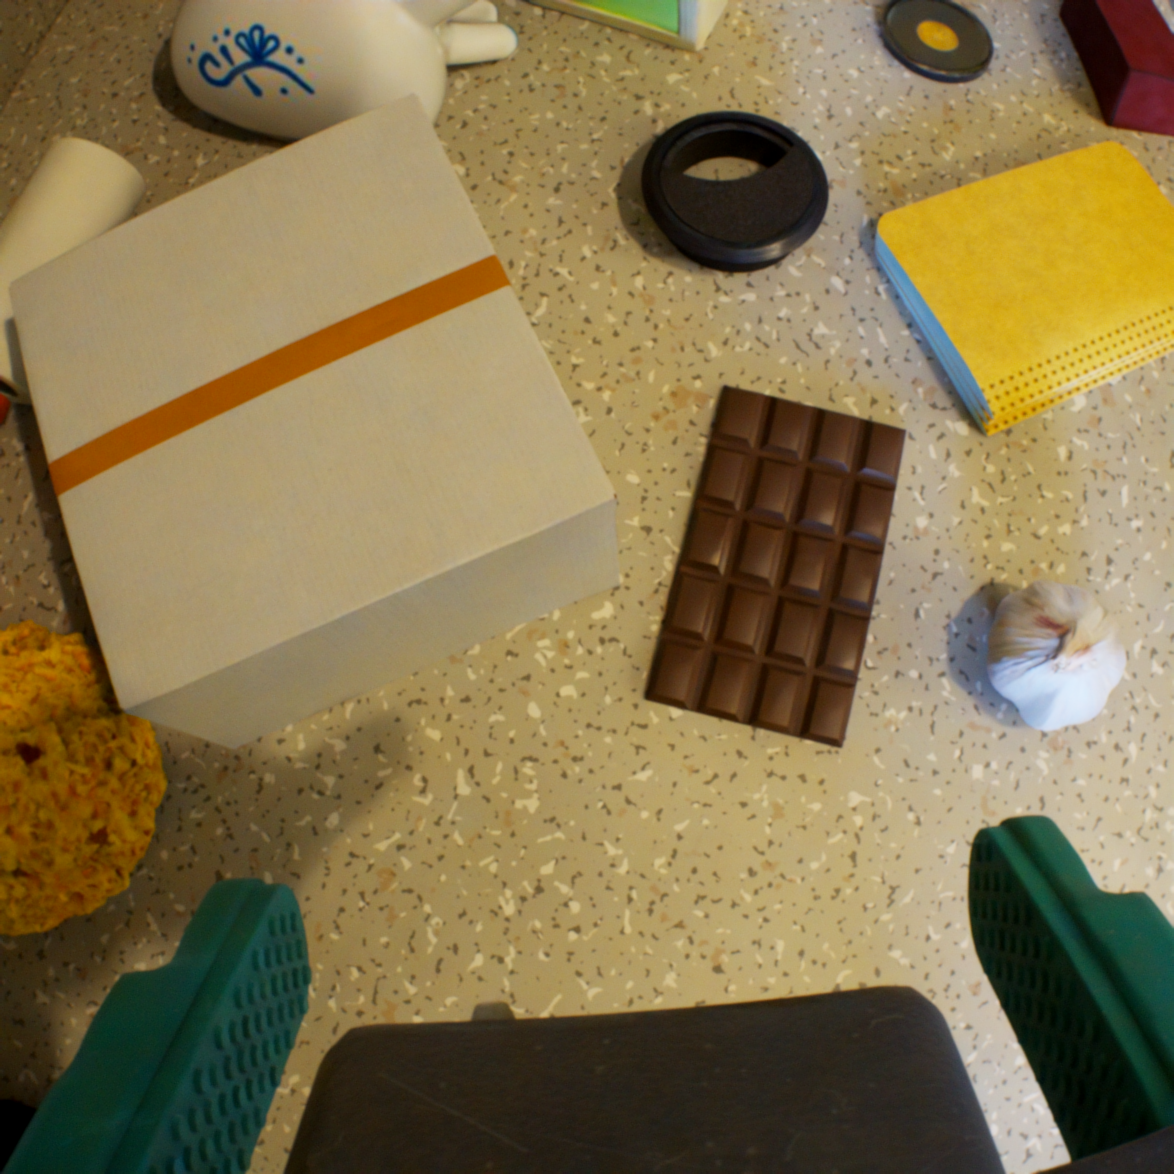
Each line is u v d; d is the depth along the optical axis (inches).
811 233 17.04
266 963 5.47
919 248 17.11
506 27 18.67
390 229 13.92
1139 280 16.57
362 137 14.27
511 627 16.59
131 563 13.18
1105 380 16.84
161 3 20.39
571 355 17.70
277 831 16.31
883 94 18.55
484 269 13.71
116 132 19.56
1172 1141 2.46
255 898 5.72
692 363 17.53
